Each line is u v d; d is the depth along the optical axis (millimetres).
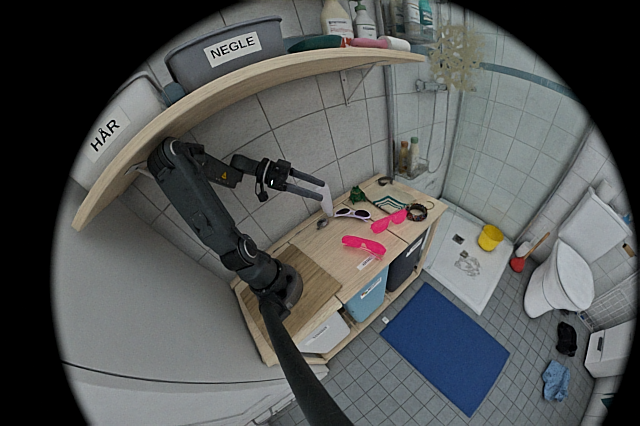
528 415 480
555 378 472
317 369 776
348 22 133
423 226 518
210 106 150
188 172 159
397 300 1063
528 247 858
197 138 237
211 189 211
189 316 274
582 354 455
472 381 712
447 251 1145
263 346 428
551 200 569
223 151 305
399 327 973
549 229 683
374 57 175
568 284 422
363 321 984
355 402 815
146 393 99
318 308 443
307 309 447
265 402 456
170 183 153
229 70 107
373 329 1008
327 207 582
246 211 469
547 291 581
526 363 641
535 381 563
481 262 1038
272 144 379
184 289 307
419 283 1085
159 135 104
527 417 477
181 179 157
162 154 115
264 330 441
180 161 141
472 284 981
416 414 712
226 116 247
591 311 502
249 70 109
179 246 367
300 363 137
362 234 550
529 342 691
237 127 285
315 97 338
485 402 630
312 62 148
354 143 542
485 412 601
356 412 785
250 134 320
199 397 185
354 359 942
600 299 376
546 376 525
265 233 575
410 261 818
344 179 643
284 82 254
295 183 522
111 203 139
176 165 139
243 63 110
